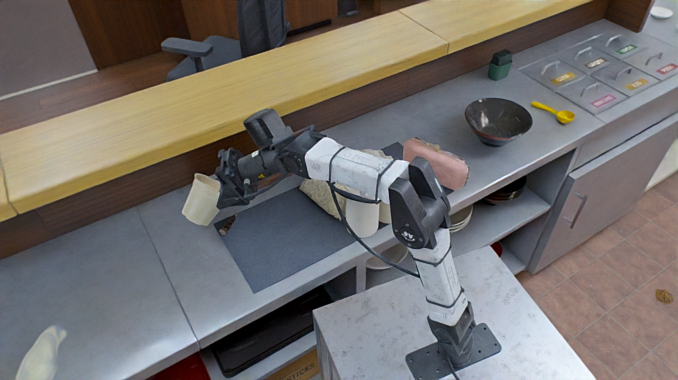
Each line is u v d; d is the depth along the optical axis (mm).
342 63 1267
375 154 1354
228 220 1219
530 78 1698
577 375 988
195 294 1089
